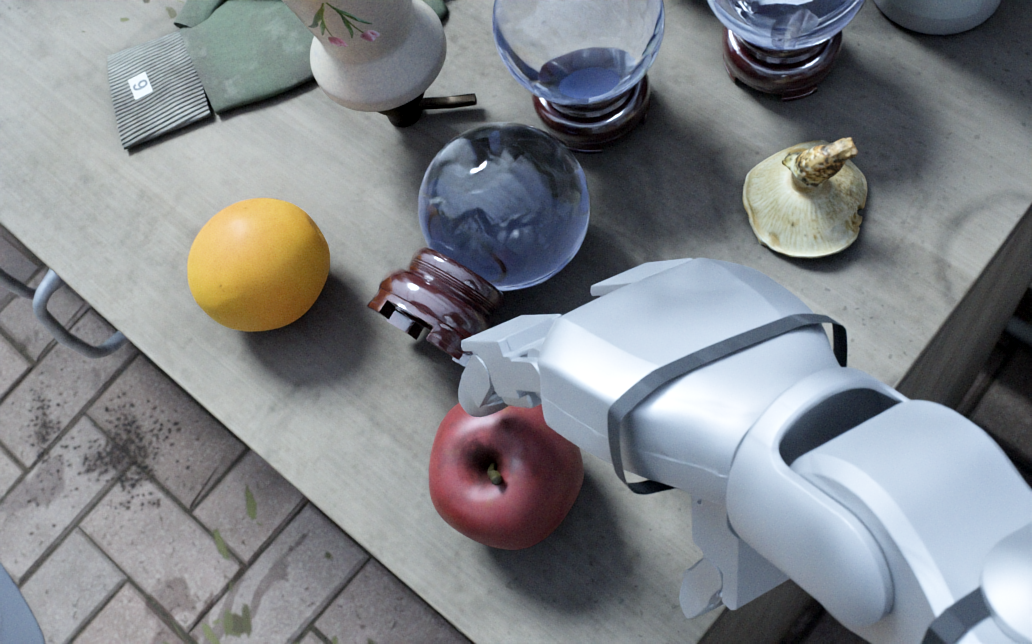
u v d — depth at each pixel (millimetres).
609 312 384
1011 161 566
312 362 591
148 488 1524
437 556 539
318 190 633
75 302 1663
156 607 1457
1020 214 554
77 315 1656
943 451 298
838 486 299
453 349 529
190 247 633
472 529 491
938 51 598
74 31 716
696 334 366
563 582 523
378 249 611
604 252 587
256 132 657
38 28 723
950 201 563
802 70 582
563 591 522
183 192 649
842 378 327
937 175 570
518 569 529
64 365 1624
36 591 1492
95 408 1586
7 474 1572
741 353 354
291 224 561
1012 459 1337
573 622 515
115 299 629
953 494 290
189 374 602
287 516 1473
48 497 1545
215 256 554
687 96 615
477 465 497
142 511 1512
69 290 1673
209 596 1448
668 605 511
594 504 535
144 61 683
